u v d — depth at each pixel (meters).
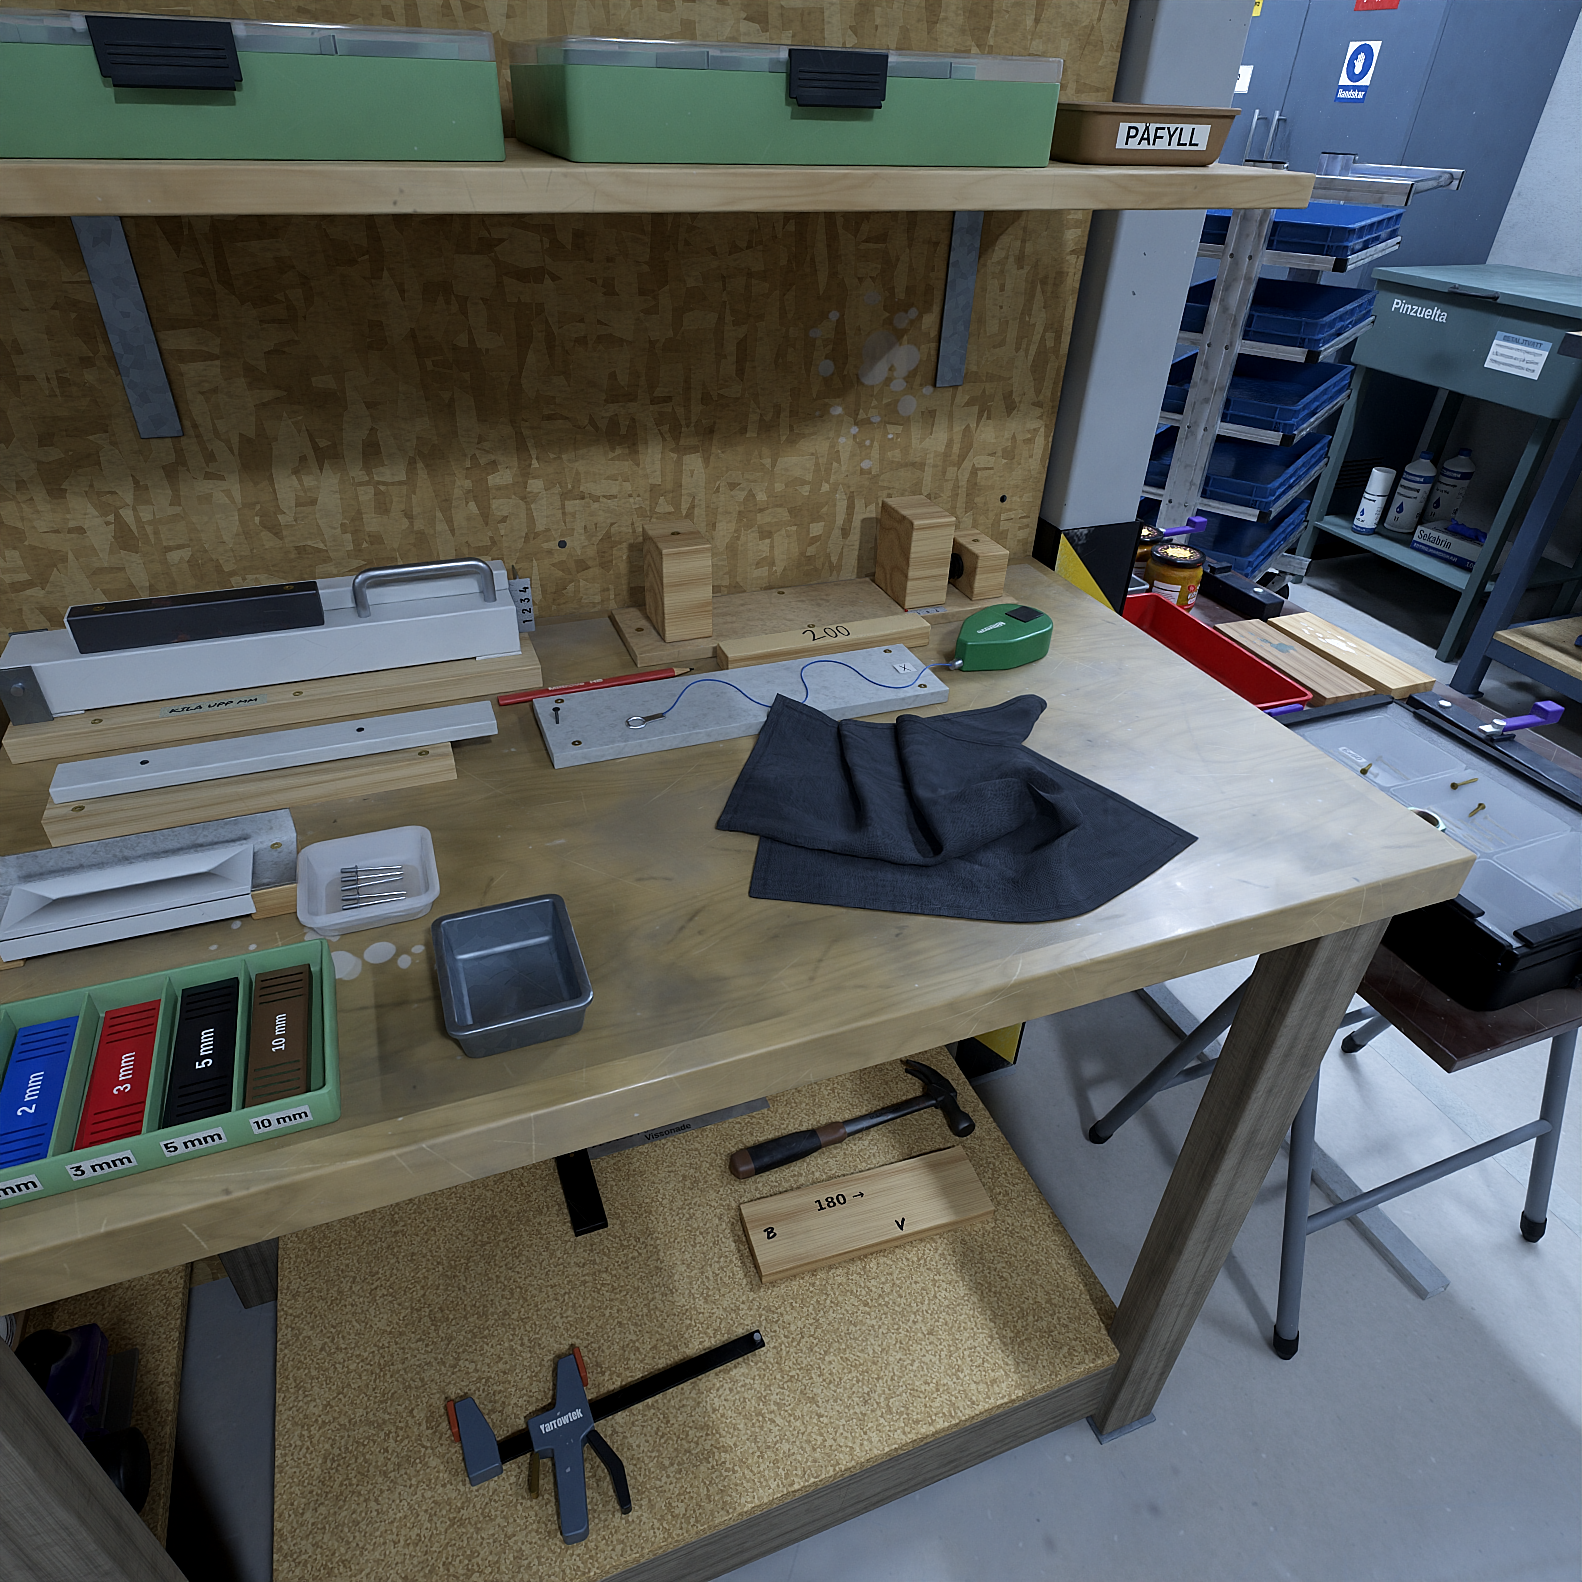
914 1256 1.234
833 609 0.999
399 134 0.539
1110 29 0.888
